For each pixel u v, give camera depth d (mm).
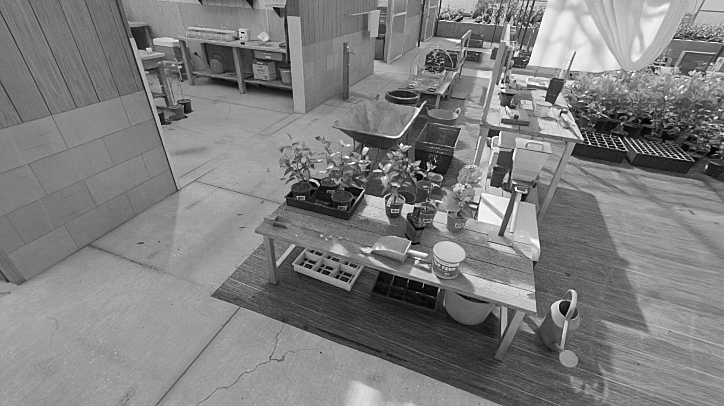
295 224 1933
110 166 2409
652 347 1882
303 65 4559
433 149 3356
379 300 2069
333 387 1621
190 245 2421
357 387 1626
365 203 2148
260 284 2141
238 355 1736
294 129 4367
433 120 4162
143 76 2468
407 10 8768
